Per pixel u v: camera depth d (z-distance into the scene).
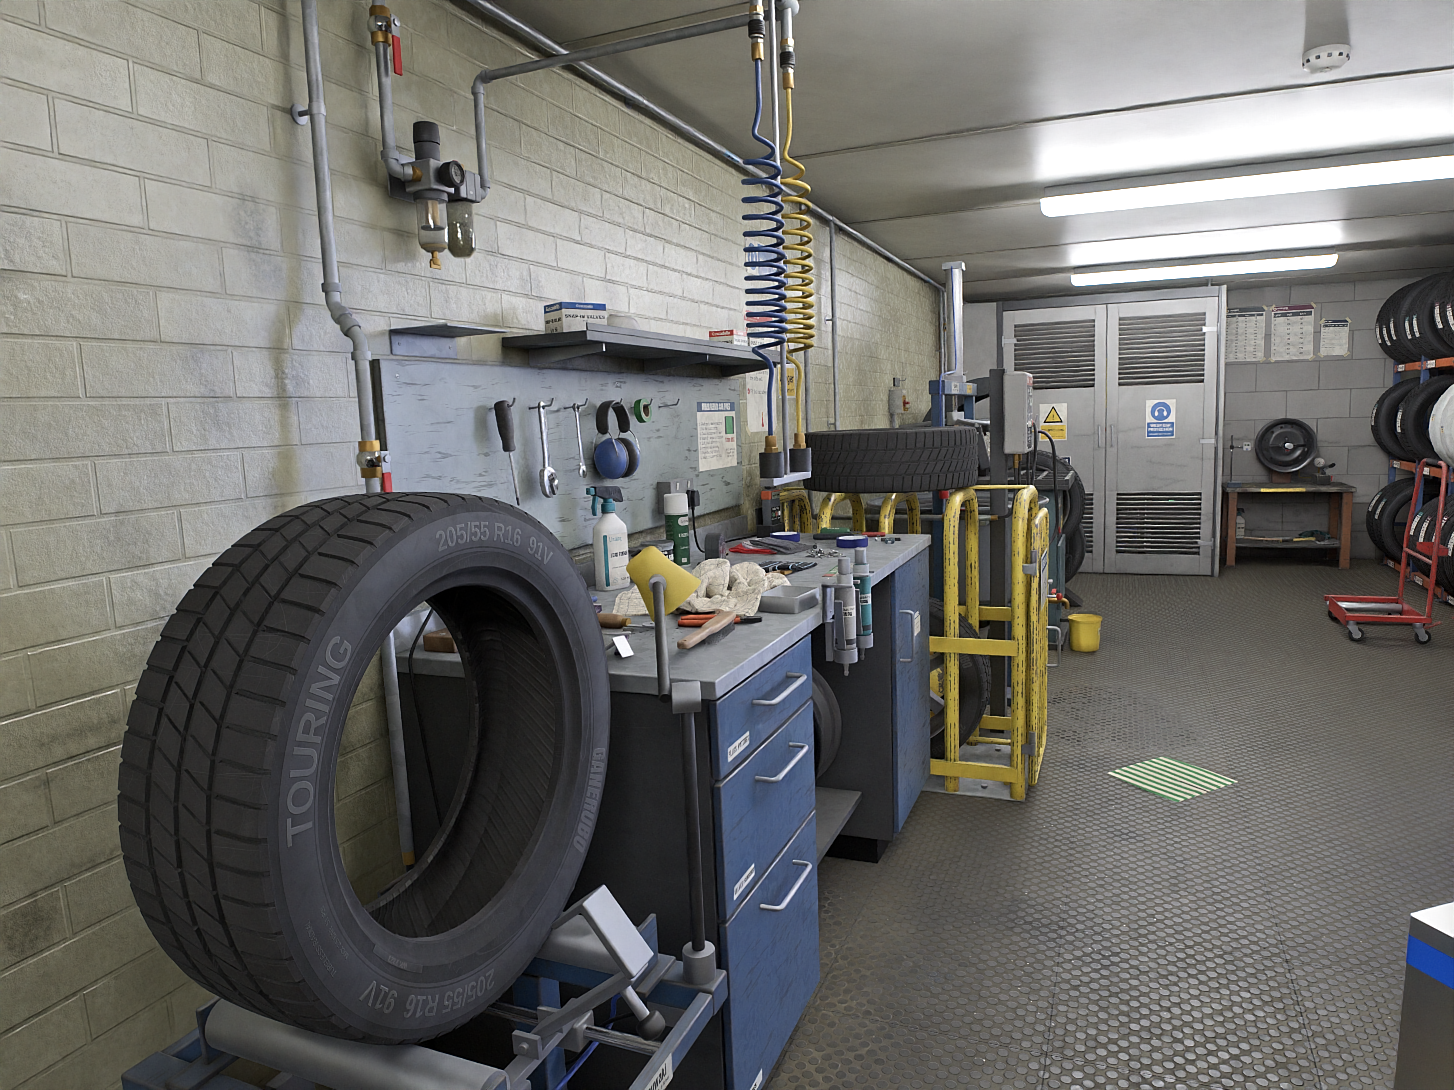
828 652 1.931
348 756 1.589
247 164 1.379
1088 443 7.053
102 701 1.193
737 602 1.920
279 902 0.821
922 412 6.081
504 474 1.953
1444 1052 0.665
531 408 2.026
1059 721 3.850
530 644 1.391
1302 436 7.101
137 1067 1.094
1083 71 2.441
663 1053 1.106
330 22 1.516
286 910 0.827
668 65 2.305
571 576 1.253
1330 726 3.639
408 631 1.690
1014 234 4.753
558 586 1.226
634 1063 1.589
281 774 0.821
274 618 0.867
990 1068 1.826
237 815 0.809
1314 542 7.121
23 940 1.102
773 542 2.750
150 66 1.232
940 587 4.116
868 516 3.711
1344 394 7.219
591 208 2.284
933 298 6.376
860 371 4.637
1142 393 6.859
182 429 1.293
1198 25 2.152
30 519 1.107
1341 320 7.154
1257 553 7.616
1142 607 5.927
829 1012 2.026
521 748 1.412
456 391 1.807
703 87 2.471
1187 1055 1.832
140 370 1.233
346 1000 0.892
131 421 1.224
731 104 2.616
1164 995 2.026
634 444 2.322
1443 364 5.760
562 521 2.160
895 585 2.551
